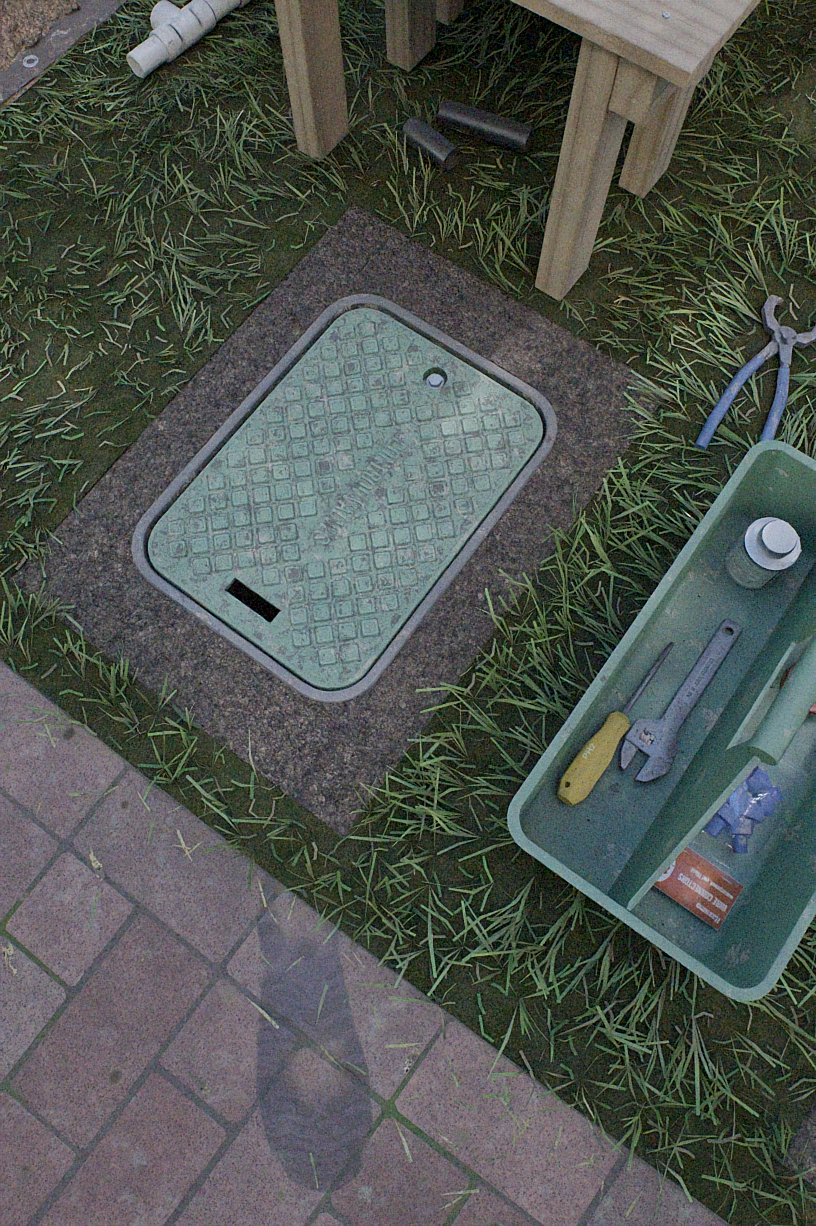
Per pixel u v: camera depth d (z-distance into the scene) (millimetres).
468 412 990
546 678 898
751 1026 799
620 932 825
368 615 922
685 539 942
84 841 853
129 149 1088
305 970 817
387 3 1061
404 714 888
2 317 1030
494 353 1011
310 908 834
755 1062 790
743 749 696
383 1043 798
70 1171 767
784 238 1011
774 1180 761
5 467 971
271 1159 770
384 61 1145
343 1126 778
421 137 1070
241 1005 808
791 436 973
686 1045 795
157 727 885
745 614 911
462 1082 788
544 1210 756
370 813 859
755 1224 750
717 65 1091
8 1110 781
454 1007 806
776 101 1124
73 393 998
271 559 939
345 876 842
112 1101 783
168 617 920
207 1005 808
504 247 1054
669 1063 774
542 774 750
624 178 1064
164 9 1123
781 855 817
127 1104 784
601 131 789
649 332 1015
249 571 937
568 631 912
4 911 833
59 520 952
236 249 1042
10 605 924
